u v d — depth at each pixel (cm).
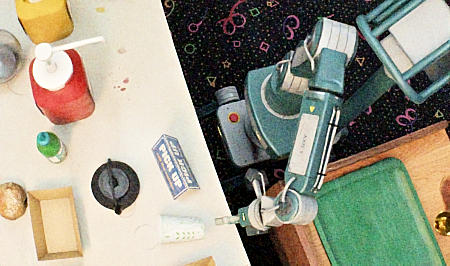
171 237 116.3
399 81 85.3
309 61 116.9
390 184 138.4
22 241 111.9
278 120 157.6
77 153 124.5
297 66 129.9
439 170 144.2
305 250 121.5
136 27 141.7
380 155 142.1
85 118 128.6
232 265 122.8
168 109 134.9
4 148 119.8
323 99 101.1
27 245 111.9
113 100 132.3
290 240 131.7
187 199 126.9
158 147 125.6
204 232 124.6
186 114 135.5
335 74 103.5
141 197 124.3
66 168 122.3
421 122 263.0
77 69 114.5
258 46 259.0
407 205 137.0
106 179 117.3
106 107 131.1
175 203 125.8
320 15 274.0
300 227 123.6
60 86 108.8
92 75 133.4
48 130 124.8
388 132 256.7
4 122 122.4
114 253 117.1
